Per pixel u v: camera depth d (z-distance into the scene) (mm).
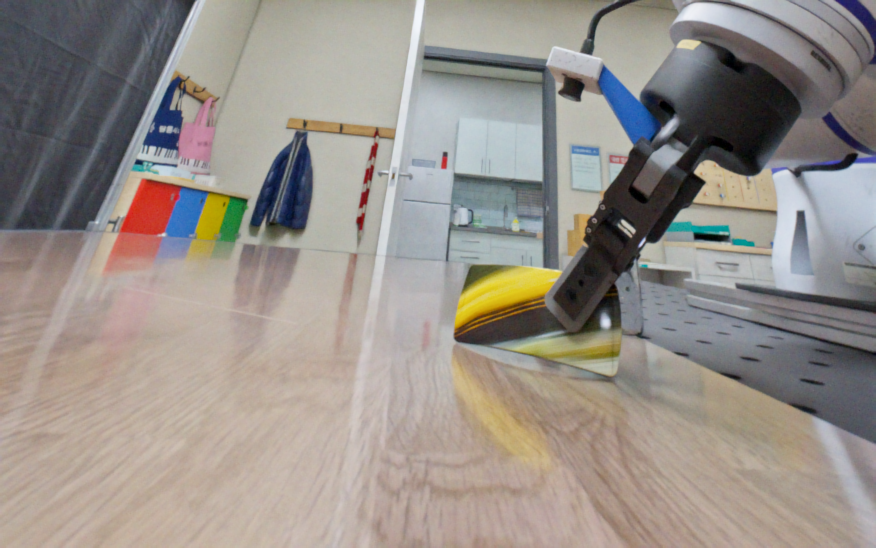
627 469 123
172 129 2353
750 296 471
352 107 3217
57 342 188
